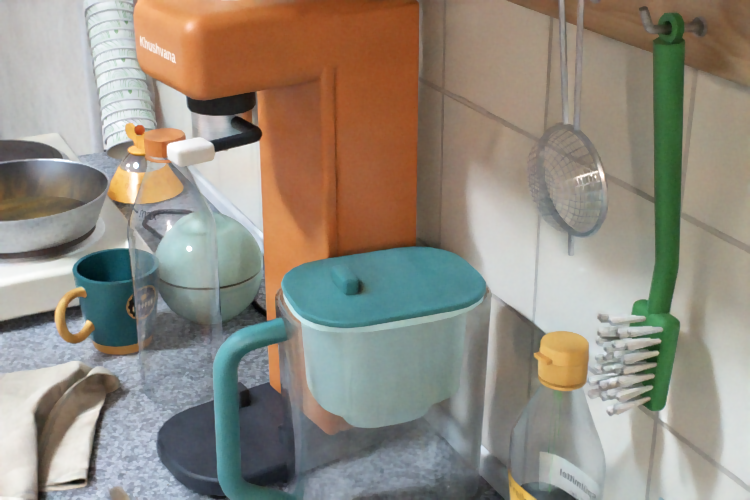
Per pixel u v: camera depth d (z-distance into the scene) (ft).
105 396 3.734
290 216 3.283
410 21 3.063
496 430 3.277
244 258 4.077
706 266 2.348
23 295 4.121
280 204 3.316
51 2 7.948
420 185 3.422
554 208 2.521
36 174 4.654
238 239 4.089
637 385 2.413
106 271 4.090
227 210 5.057
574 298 2.799
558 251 2.825
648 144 2.442
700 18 2.148
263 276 4.575
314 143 3.074
